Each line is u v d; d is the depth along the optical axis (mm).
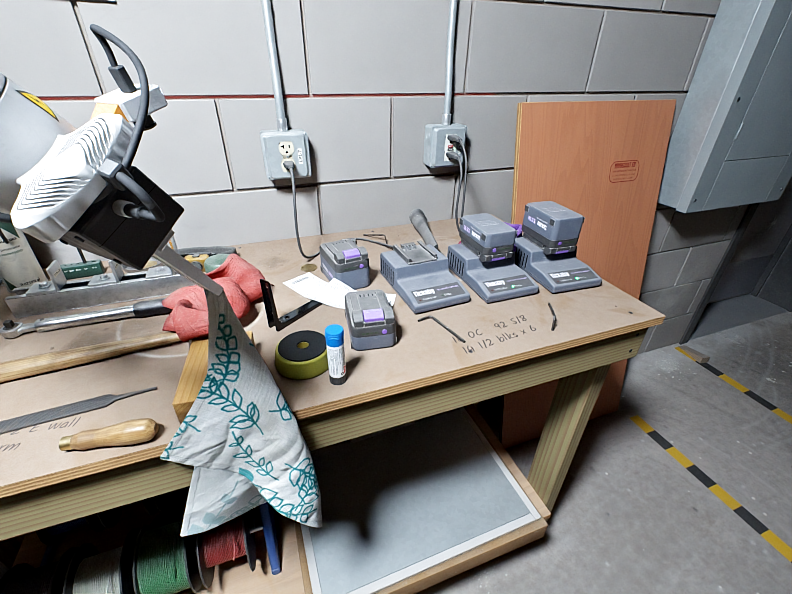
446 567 925
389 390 572
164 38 751
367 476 1113
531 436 1534
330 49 858
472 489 1083
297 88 872
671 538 1230
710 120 1216
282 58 834
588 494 1352
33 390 551
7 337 646
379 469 1132
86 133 236
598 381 874
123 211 261
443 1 889
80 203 230
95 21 707
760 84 1156
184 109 819
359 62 891
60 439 460
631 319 728
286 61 839
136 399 539
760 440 1559
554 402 1005
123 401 536
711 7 1142
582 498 1339
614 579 1129
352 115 942
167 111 811
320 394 552
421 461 1157
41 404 529
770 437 1573
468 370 614
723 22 1142
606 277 1392
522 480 1189
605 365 850
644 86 1197
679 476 1417
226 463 527
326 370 593
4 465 449
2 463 452
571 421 956
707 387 1813
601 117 1165
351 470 1128
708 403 1727
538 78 1063
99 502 502
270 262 910
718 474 1426
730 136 1221
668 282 1776
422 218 1060
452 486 1090
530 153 1120
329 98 907
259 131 889
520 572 1141
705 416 1662
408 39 903
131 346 610
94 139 232
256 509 1100
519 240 898
